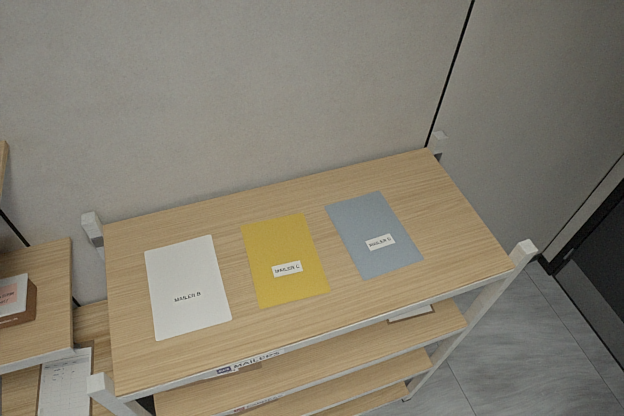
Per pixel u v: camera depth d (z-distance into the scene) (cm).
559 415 197.4
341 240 106.9
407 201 115.4
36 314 95.5
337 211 112.1
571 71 127.4
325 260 103.1
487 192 168.5
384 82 106.0
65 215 104.0
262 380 118.9
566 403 201.0
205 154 104.6
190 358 87.2
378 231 107.4
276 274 99.0
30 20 68.3
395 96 111.0
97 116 86.6
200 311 93.1
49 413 111.7
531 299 238.1
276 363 122.1
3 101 77.0
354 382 156.9
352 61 97.9
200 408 113.6
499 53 111.3
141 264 101.4
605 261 207.9
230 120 99.2
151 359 86.8
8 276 101.6
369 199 115.0
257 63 90.0
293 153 114.7
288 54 90.9
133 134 93.0
